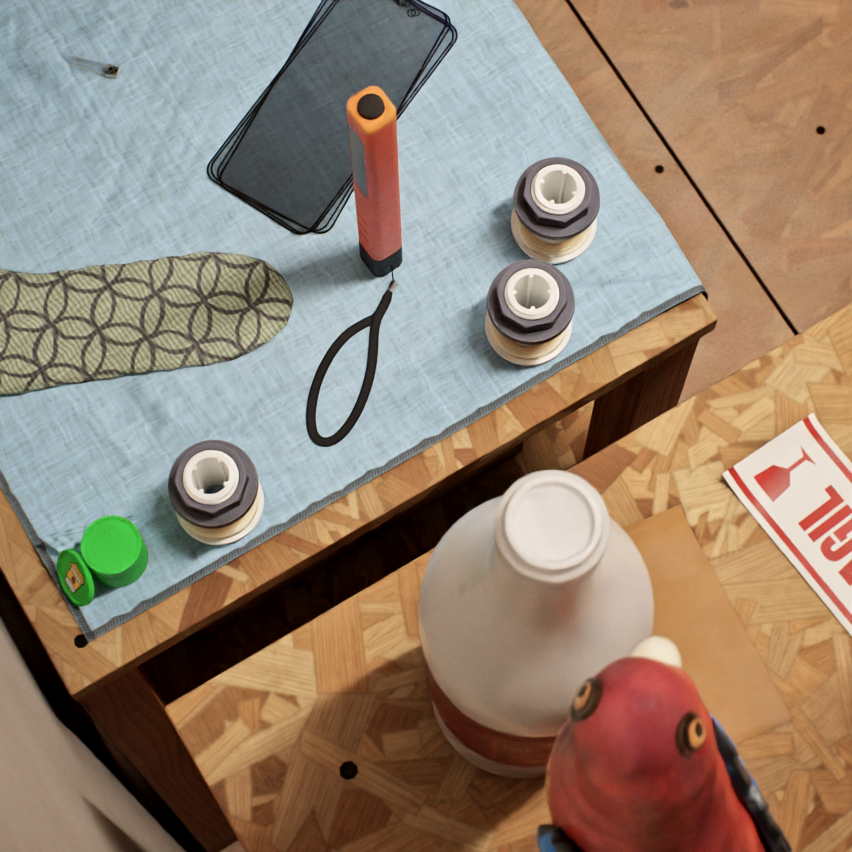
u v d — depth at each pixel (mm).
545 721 779
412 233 1182
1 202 1188
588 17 2042
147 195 1188
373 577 1455
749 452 981
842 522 971
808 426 982
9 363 1156
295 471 1143
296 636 957
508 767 902
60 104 1205
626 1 2046
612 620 756
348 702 948
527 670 755
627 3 2046
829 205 1986
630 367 1162
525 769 904
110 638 1119
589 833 683
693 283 1173
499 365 1160
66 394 1156
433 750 942
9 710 886
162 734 1321
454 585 763
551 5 2045
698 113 2013
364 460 1145
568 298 1130
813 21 2040
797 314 1955
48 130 1201
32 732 937
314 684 951
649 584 786
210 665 1438
